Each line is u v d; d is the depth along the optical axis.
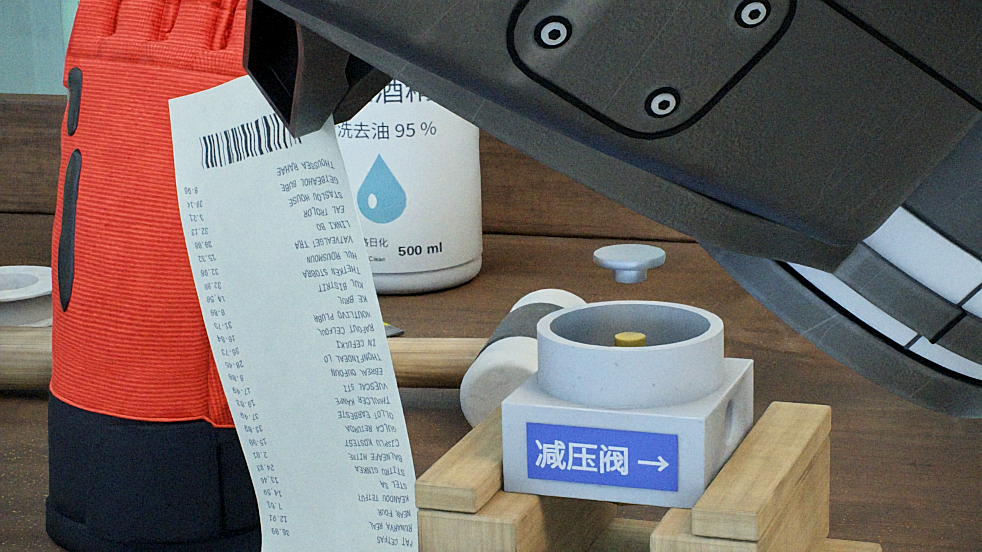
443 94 0.230
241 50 0.657
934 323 0.266
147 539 0.665
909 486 0.732
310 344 0.627
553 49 0.216
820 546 0.647
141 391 0.668
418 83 0.230
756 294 0.269
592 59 0.217
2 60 1.142
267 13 0.576
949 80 0.236
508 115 0.232
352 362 0.618
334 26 0.213
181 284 0.660
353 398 0.621
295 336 0.631
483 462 0.610
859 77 0.230
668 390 0.596
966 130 0.241
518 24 0.213
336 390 0.625
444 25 0.211
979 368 0.276
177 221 0.659
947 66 0.234
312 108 0.584
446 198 0.963
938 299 0.265
